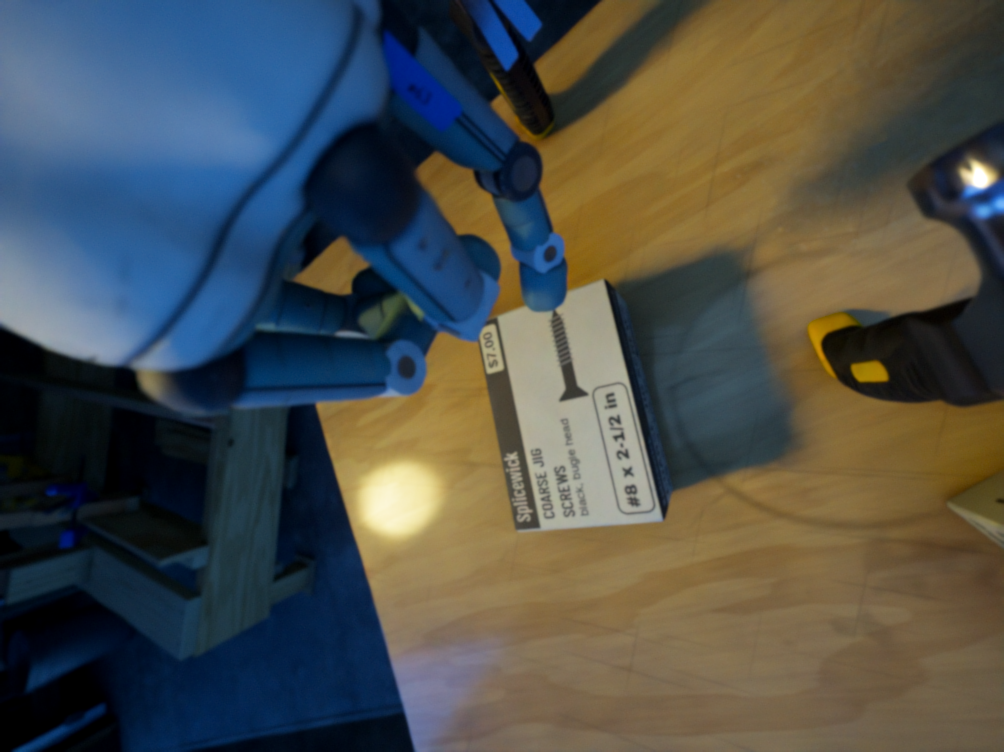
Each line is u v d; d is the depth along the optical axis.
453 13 0.202
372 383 0.110
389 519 0.348
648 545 0.251
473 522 0.310
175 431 2.102
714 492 0.235
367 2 0.079
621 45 0.270
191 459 1.987
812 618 0.213
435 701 0.320
